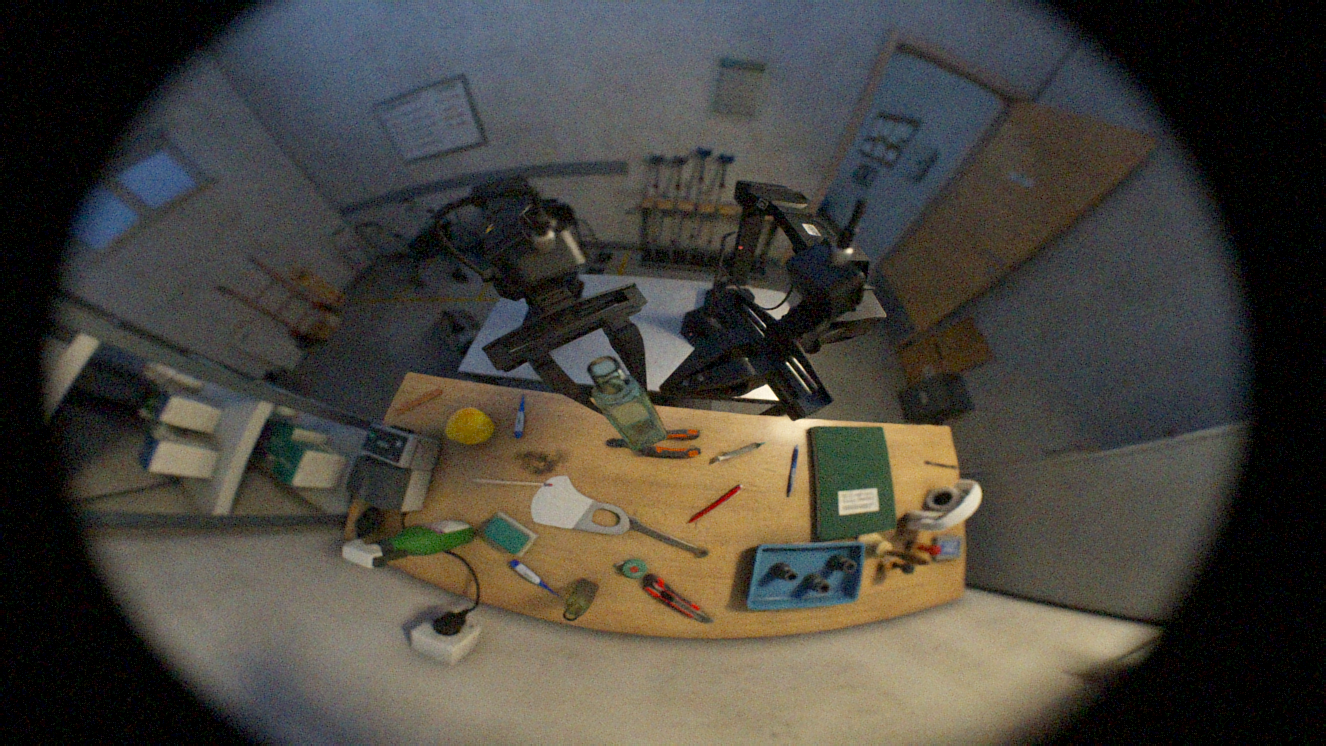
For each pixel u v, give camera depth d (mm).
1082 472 198
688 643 314
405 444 414
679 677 215
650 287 804
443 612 278
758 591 368
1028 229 618
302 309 1662
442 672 143
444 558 382
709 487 491
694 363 217
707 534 440
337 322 1841
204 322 758
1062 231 486
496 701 123
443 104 918
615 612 352
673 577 393
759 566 397
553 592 365
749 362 203
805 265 135
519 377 632
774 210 309
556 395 593
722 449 533
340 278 2012
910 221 1491
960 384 1197
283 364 1479
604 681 197
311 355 1679
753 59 682
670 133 1233
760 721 116
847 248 112
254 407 268
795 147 1179
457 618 234
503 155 1395
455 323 1302
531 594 362
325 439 537
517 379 653
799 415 198
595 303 232
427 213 1883
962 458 1112
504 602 346
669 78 867
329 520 392
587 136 1280
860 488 456
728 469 510
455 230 2126
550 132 1241
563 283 194
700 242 2155
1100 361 409
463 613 255
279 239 1201
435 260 2355
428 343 1739
